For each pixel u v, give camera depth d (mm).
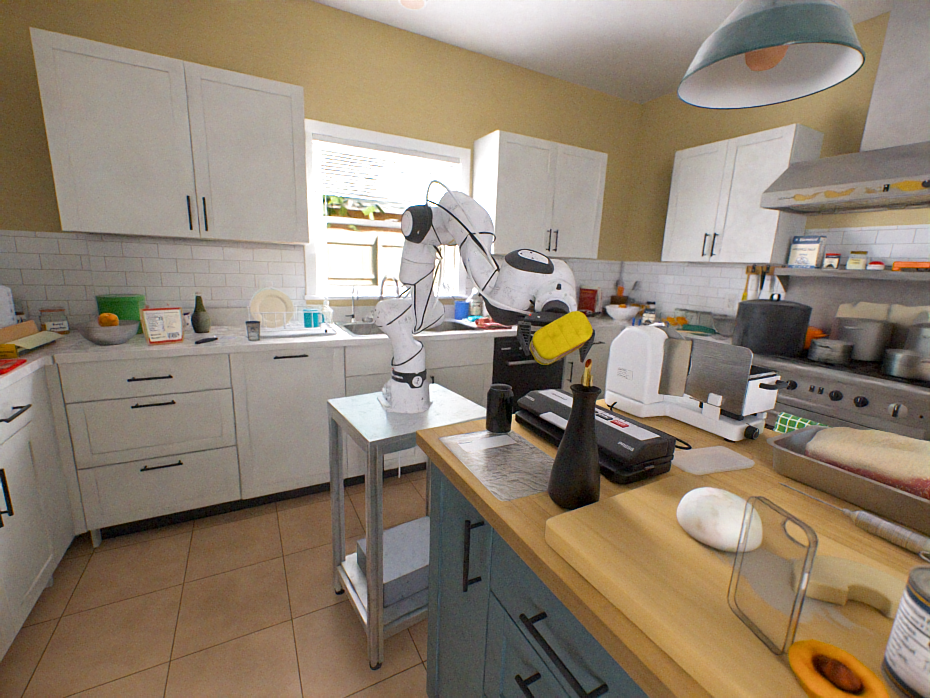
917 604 380
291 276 2555
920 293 2115
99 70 1748
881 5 2169
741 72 797
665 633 460
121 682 1296
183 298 2316
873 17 2268
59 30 1889
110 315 1822
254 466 2098
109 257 2131
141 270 2203
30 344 1606
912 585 387
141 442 1848
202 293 2354
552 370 2916
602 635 506
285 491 2283
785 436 925
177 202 1963
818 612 486
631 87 3269
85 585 1662
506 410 1011
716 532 580
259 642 1448
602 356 3119
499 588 781
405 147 2709
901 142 2003
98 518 1823
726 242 2723
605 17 2367
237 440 2028
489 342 2610
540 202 2927
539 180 2885
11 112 1871
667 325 2955
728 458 952
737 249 2666
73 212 1794
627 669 474
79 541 1909
